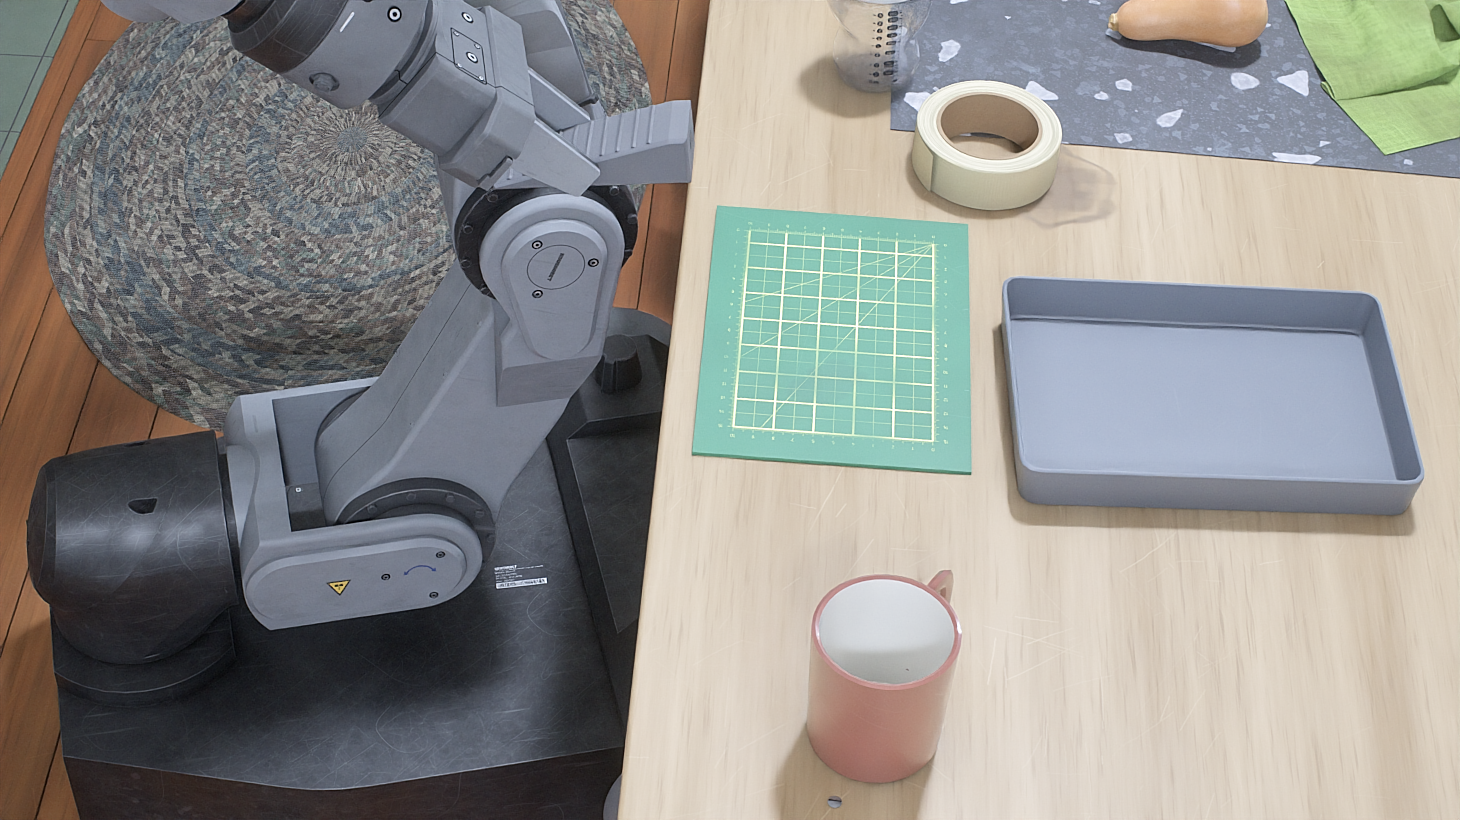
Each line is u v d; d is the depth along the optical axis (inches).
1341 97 72.39
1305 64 73.69
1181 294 64.31
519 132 49.79
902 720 52.03
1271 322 64.94
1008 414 62.26
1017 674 56.30
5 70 116.28
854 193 68.03
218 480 79.56
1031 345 63.89
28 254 107.24
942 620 53.09
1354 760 55.05
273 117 114.68
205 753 80.59
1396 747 55.38
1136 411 62.40
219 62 117.53
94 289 105.68
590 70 118.48
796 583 57.85
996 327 64.52
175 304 105.23
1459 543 60.03
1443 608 58.47
